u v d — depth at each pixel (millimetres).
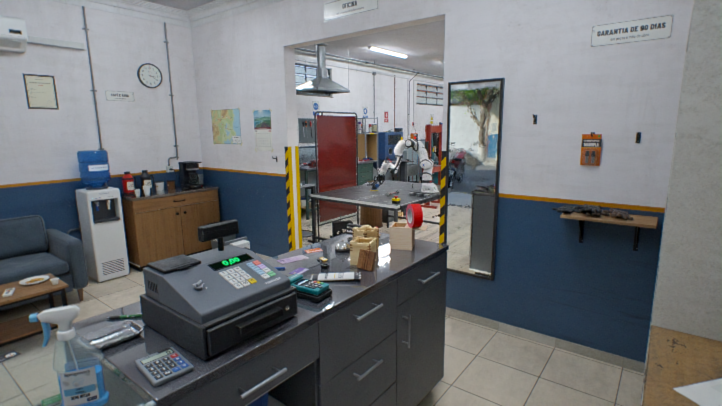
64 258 3640
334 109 8193
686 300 1315
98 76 4290
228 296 1216
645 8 2274
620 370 2584
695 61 1213
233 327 1172
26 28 3782
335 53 7759
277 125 4321
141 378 1054
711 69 1194
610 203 2523
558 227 2733
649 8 2263
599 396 2339
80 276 3646
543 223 2789
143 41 4611
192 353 1169
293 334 1317
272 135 4395
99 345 1215
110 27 4332
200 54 4996
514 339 2975
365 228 2199
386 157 8799
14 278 3263
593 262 2633
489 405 2274
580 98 2538
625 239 2503
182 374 1062
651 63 2295
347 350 1569
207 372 1076
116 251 4254
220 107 4906
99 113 4334
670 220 1309
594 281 2647
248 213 4880
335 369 1520
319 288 1519
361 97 8852
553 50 2591
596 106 2491
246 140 4690
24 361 2767
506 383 2467
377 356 1750
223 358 1141
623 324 2581
